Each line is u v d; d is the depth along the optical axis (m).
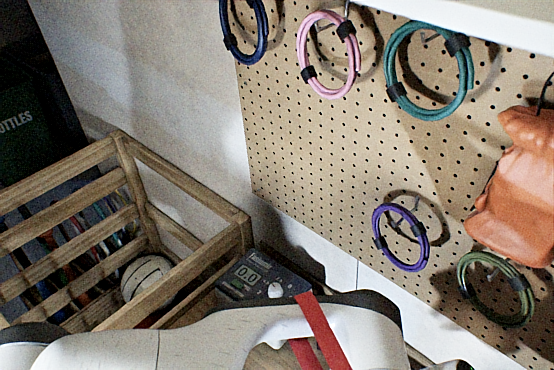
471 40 0.629
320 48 0.807
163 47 1.189
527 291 0.714
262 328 0.598
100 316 1.930
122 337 0.525
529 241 0.668
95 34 1.400
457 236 0.818
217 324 0.570
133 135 1.601
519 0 0.333
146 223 1.866
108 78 1.498
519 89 0.621
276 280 1.168
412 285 0.968
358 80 0.787
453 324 0.982
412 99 0.734
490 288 0.830
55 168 1.522
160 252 1.983
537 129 0.570
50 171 1.515
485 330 0.894
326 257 1.178
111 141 1.620
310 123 0.923
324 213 1.046
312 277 1.262
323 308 0.636
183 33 1.100
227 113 1.147
